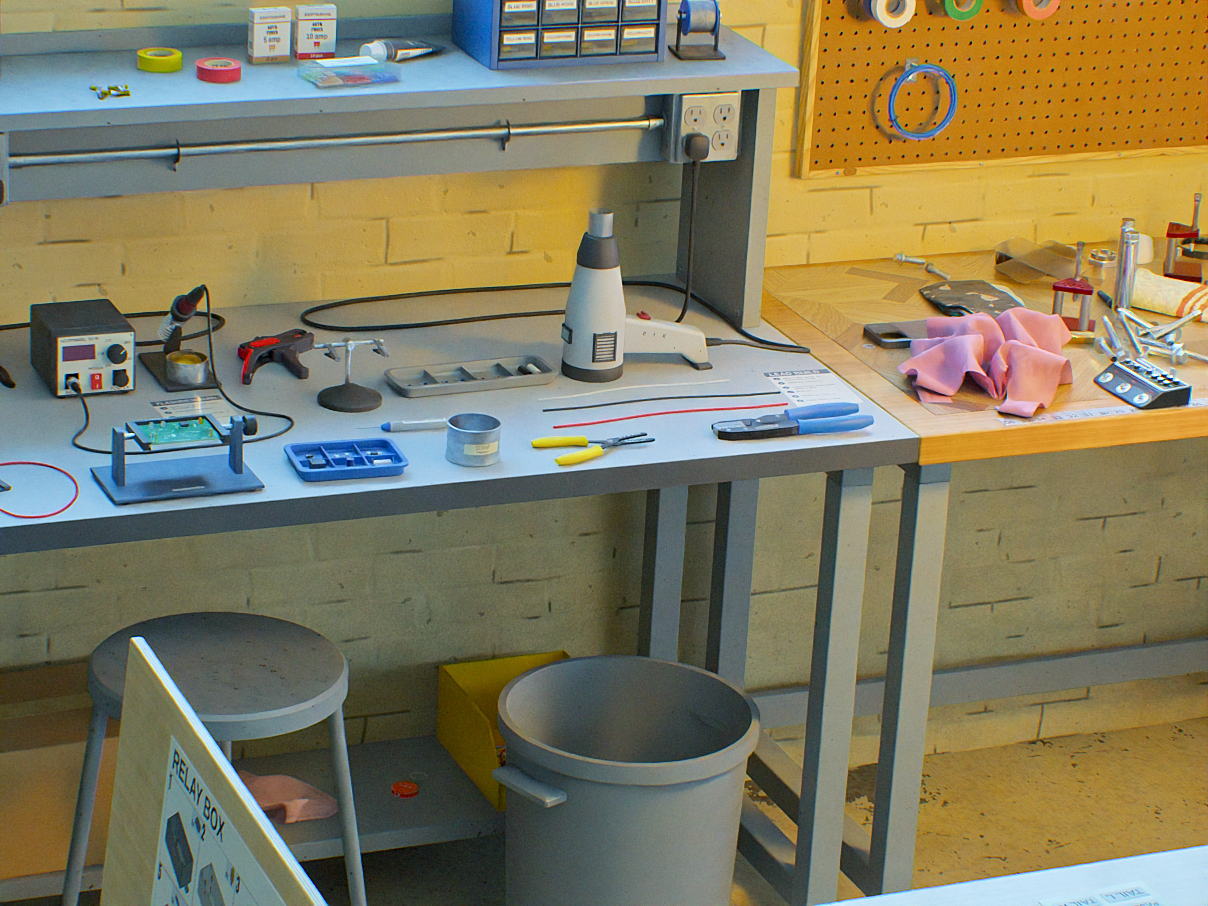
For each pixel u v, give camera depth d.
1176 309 5.459
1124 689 6.179
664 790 5.007
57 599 5.328
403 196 5.316
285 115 4.872
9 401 4.844
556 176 5.403
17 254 5.111
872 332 5.281
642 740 5.352
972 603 5.988
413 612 5.574
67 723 5.114
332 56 5.067
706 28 5.179
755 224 5.252
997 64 5.603
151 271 5.201
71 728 5.099
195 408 4.857
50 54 5.010
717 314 5.352
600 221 4.987
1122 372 5.145
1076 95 5.680
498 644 5.655
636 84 5.061
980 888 3.667
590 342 5.024
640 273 5.519
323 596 5.502
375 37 5.194
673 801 5.020
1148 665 6.082
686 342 5.108
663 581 5.624
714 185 5.351
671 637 5.667
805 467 4.858
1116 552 6.068
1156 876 3.714
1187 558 6.132
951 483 5.885
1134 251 5.358
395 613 5.562
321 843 5.254
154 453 4.692
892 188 5.641
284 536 5.439
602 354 5.031
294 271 5.290
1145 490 6.045
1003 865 5.697
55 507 4.496
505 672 5.607
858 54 5.500
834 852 5.180
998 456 4.978
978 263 5.671
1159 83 5.733
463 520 5.551
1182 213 5.874
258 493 4.580
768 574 5.807
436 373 5.026
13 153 4.794
